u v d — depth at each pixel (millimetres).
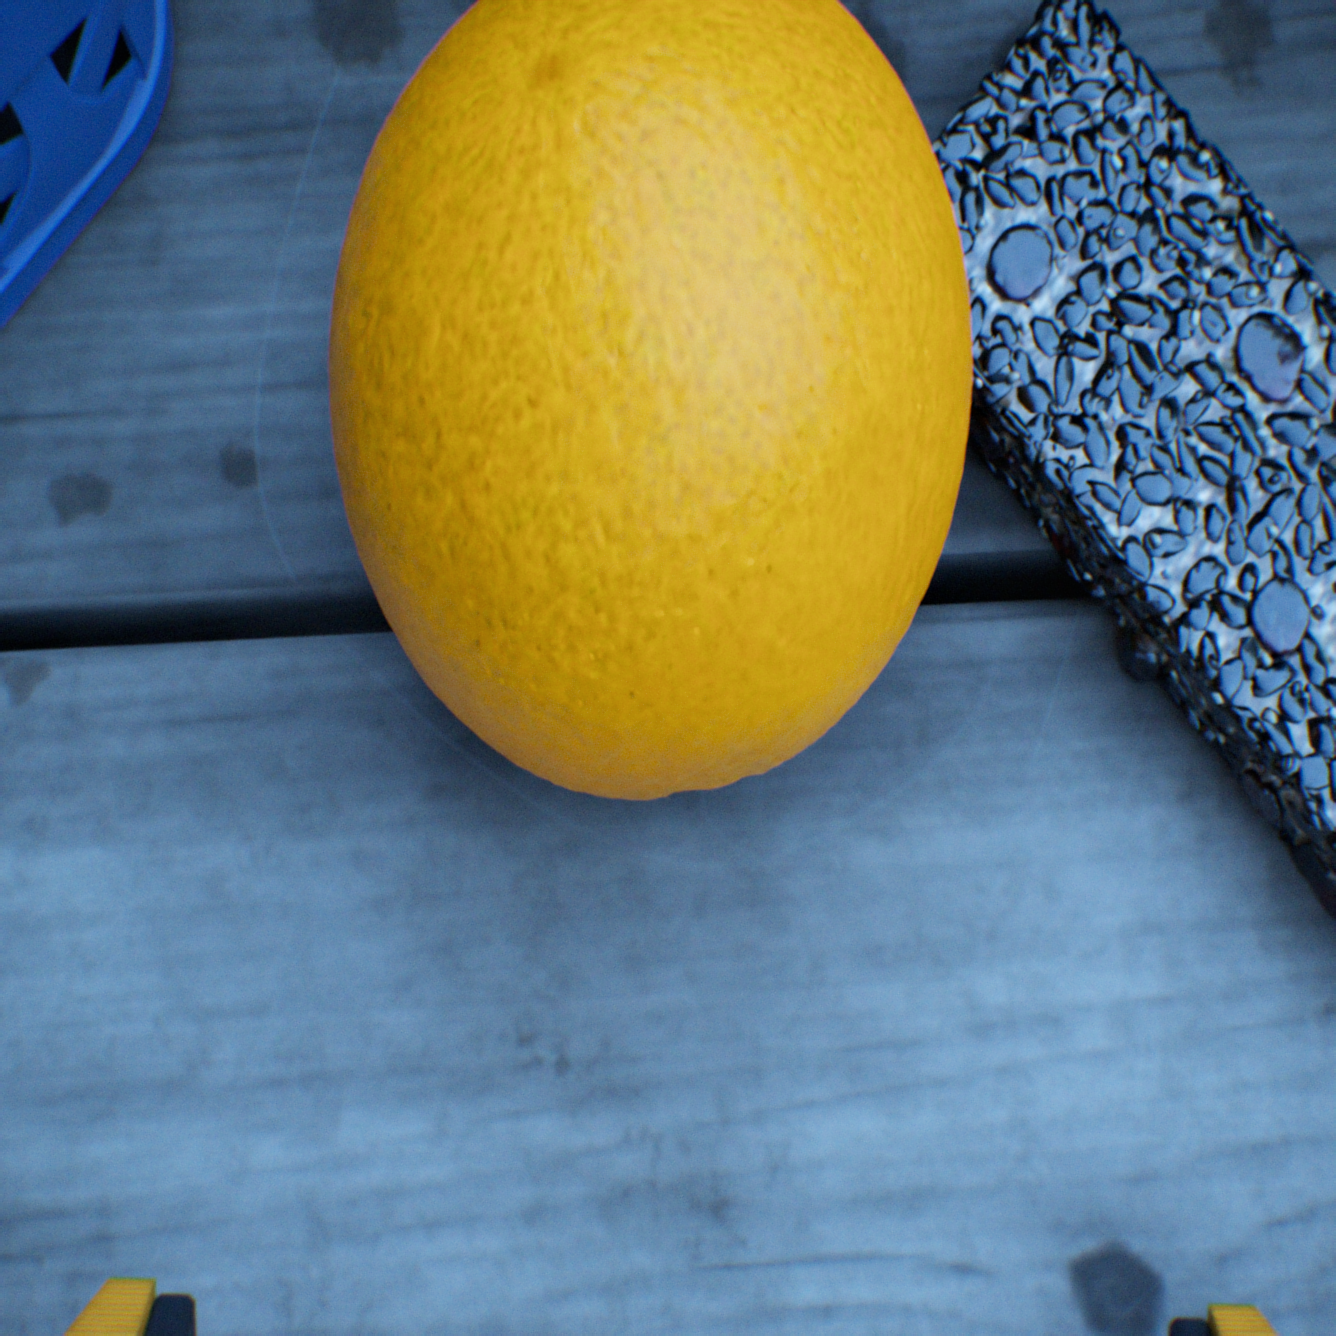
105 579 312
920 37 331
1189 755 307
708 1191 294
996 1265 292
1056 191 307
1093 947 302
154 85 320
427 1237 292
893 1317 291
